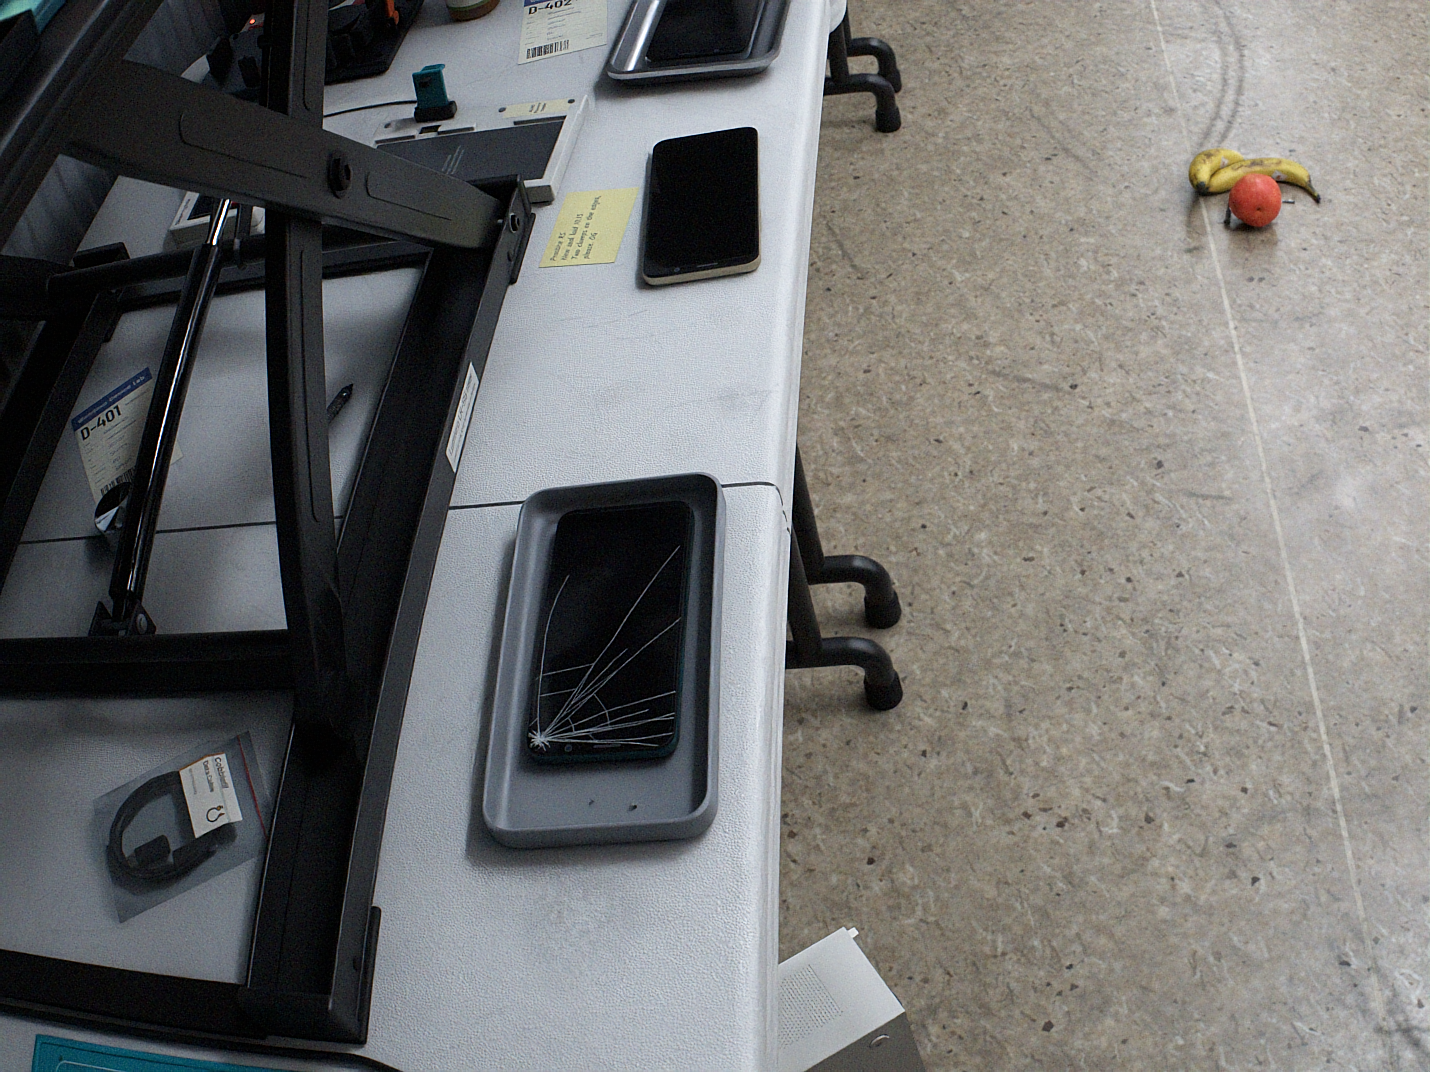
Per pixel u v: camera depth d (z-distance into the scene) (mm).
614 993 567
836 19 1266
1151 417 2127
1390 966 1555
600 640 676
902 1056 1239
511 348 835
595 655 670
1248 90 2696
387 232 708
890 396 2164
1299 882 1630
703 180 927
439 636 692
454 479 757
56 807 607
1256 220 2382
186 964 557
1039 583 1927
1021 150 2573
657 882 604
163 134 463
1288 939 1582
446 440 749
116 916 568
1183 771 1733
